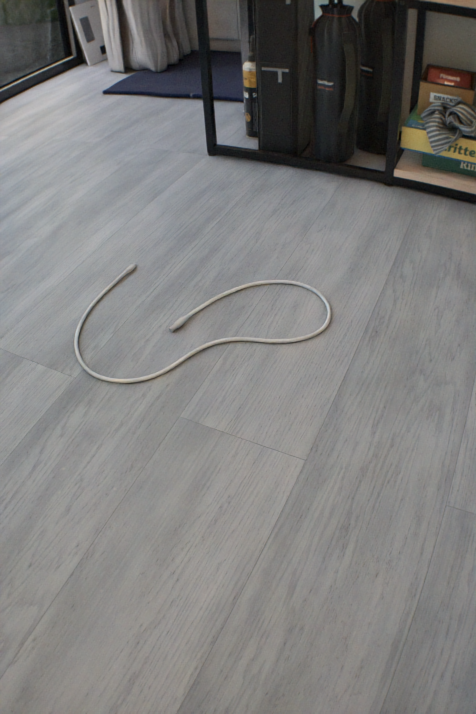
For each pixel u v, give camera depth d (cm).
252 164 131.0
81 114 169.7
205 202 117.7
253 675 49.3
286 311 89.5
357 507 63.0
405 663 48.9
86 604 55.3
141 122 158.4
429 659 48.9
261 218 111.5
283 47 111.6
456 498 62.7
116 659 50.7
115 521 63.0
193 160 134.5
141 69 202.2
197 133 148.3
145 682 48.9
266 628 52.9
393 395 75.4
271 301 91.6
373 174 120.3
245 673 49.4
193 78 188.4
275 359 81.7
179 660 50.7
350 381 77.7
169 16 197.5
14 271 102.8
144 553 59.9
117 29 191.0
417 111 115.9
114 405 76.5
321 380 78.2
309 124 133.2
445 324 85.5
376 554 58.4
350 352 82.0
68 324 90.0
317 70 115.3
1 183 134.3
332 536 60.4
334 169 123.9
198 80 186.0
